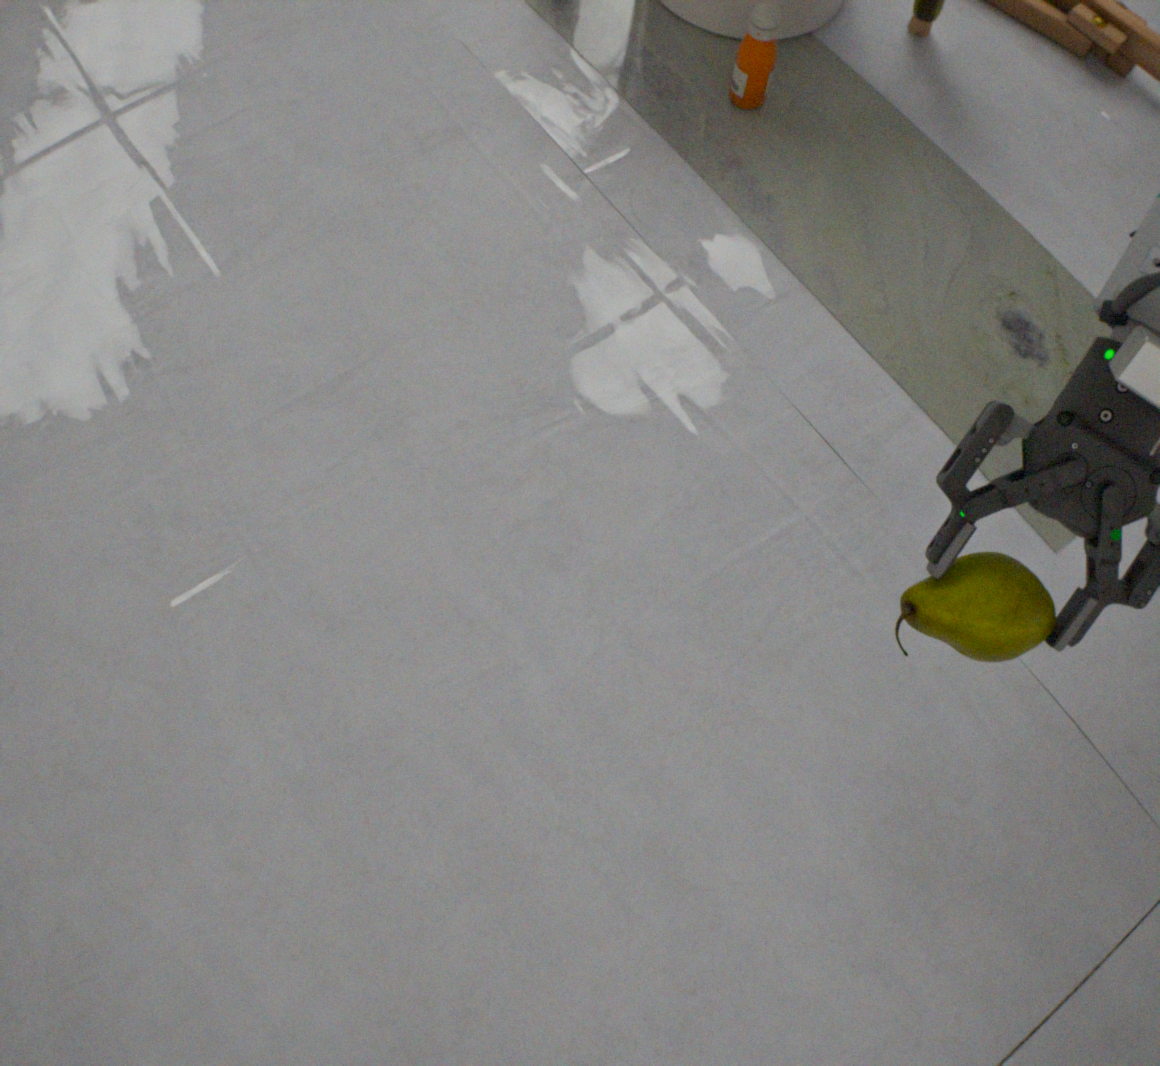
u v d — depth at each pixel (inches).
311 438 28.77
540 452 28.80
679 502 28.32
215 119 33.29
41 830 24.40
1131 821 25.19
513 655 26.49
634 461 28.78
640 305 30.82
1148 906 24.28
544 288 30.96
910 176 33.03
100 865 24.15
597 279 31.14
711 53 34.91
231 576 27.12
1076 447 20.34
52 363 29.51
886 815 25.18
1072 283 31.60
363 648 26.45
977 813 25.25
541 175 32.63
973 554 22.26
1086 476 20.43
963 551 27.97
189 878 24.14
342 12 35.39
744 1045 23.08
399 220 31.79
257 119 33.30
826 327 30.69
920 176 33.05
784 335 30.54
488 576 27.32
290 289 30.69
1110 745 25.93
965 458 20.90
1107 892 24.49
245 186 32.18
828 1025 23.27
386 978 23.43
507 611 26.95
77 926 23.56
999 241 32.12
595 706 26.03
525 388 29.59
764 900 24.34
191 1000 23.06
